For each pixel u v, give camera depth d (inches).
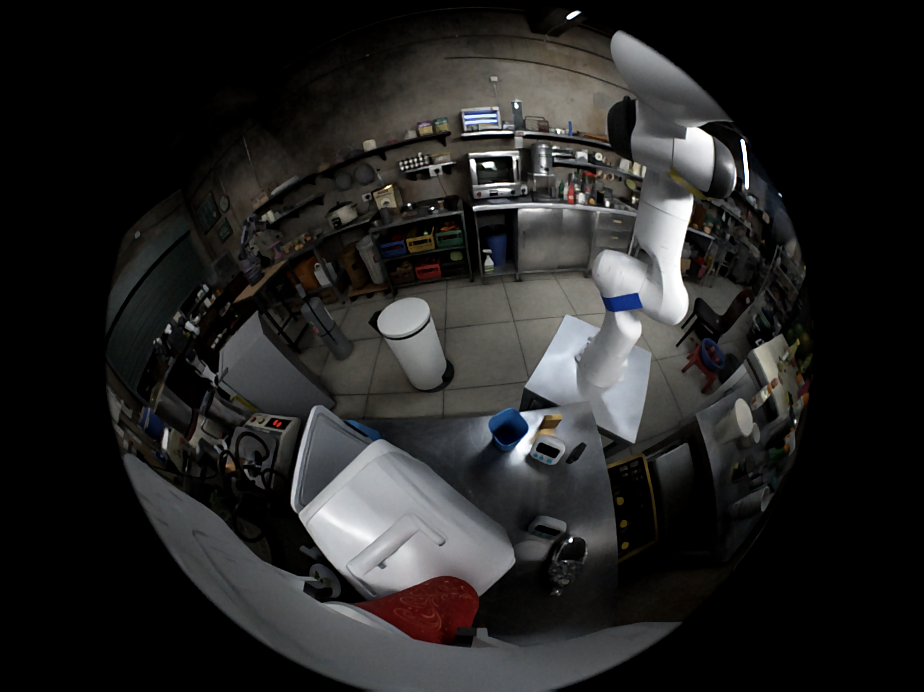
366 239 87.56
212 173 34.59
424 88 41.10
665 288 11.31
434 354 51.97
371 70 29.21
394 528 6.12
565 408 18.34
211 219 56.23
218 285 77.65
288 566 9.25
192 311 61.03
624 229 63.56
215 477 14.71
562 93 38.05
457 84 40.25
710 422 13.48
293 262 90.84
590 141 46.47
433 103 47.31
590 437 16.09
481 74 35.87
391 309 47.64
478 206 62.19
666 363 51.25
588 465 14.58
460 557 5.42
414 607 2.16
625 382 22.57
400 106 46.91
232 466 12.79
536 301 77.67
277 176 57.80
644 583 8.37
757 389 11.25
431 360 52.05
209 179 36.08
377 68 28.99
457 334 72.48
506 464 16.16
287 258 72.57
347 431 12.88
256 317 41.56
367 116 48.06
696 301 45.80
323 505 6.47
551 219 65.68
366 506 6.60
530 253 77.16
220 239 69.61
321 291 94.95
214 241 68.95
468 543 5.84
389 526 6.14
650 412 43.68
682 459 21.91
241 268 91.51
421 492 7.33
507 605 7.97
